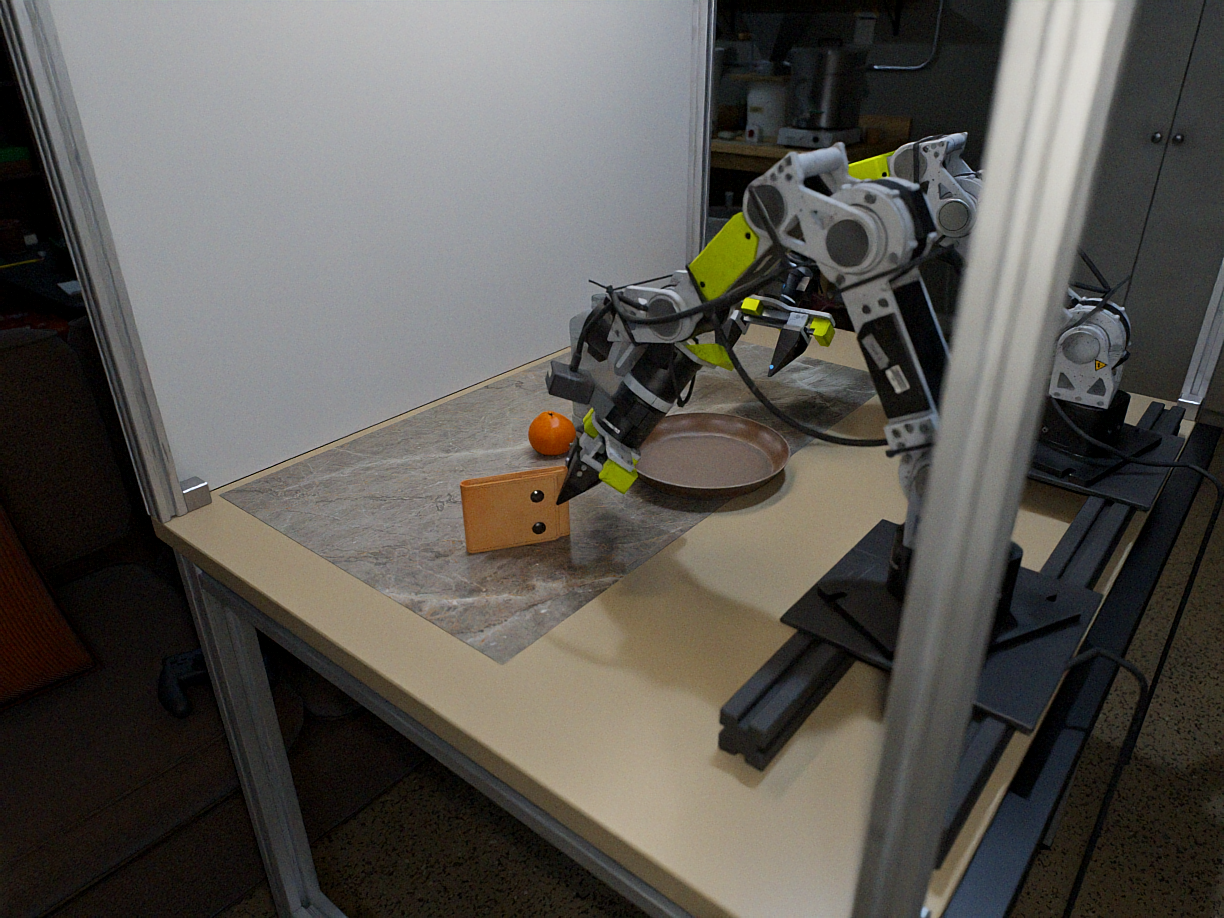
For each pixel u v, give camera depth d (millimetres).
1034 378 312
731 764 649
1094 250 3205
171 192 896
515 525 902
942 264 4053
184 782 1249
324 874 1559
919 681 391
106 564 1744
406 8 1046
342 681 824
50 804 1160
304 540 927
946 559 363
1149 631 2154
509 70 1195
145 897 1273
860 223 633
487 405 1244
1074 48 265
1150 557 895
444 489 1025
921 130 3900
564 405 1242
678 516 967
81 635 1379
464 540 925
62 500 1506
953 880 561
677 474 1042
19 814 1143
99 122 827
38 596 1324
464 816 1670
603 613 813
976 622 359
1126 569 877
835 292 679
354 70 1016
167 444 938
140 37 834
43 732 1261
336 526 952
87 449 1525
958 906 548
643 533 936
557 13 1233
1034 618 713
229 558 899
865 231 632
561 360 1403
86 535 1546
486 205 1232
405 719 773
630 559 891
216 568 901
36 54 749
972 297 311
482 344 1304
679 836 592
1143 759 1787
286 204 998
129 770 1218
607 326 870
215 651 1034
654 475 1041
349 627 796
